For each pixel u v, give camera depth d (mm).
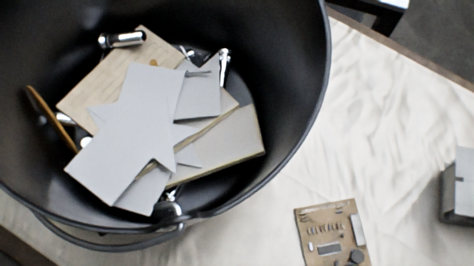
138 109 541
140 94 550
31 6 482
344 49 655
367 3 868
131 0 570
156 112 541
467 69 1629
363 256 546
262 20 523
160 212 567
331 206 573
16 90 480
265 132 581
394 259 560
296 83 469
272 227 570
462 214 502
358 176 593
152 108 542
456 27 1687
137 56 576
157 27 620
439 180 594
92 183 506
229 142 532
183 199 573
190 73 568
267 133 568
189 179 528
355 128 615
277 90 537
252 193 355
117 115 538
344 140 609
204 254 557
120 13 581
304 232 562
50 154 517
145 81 557
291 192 584
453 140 614
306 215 569
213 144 539
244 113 550
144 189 525
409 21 1689
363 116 621
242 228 568
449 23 1692
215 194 576
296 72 471
